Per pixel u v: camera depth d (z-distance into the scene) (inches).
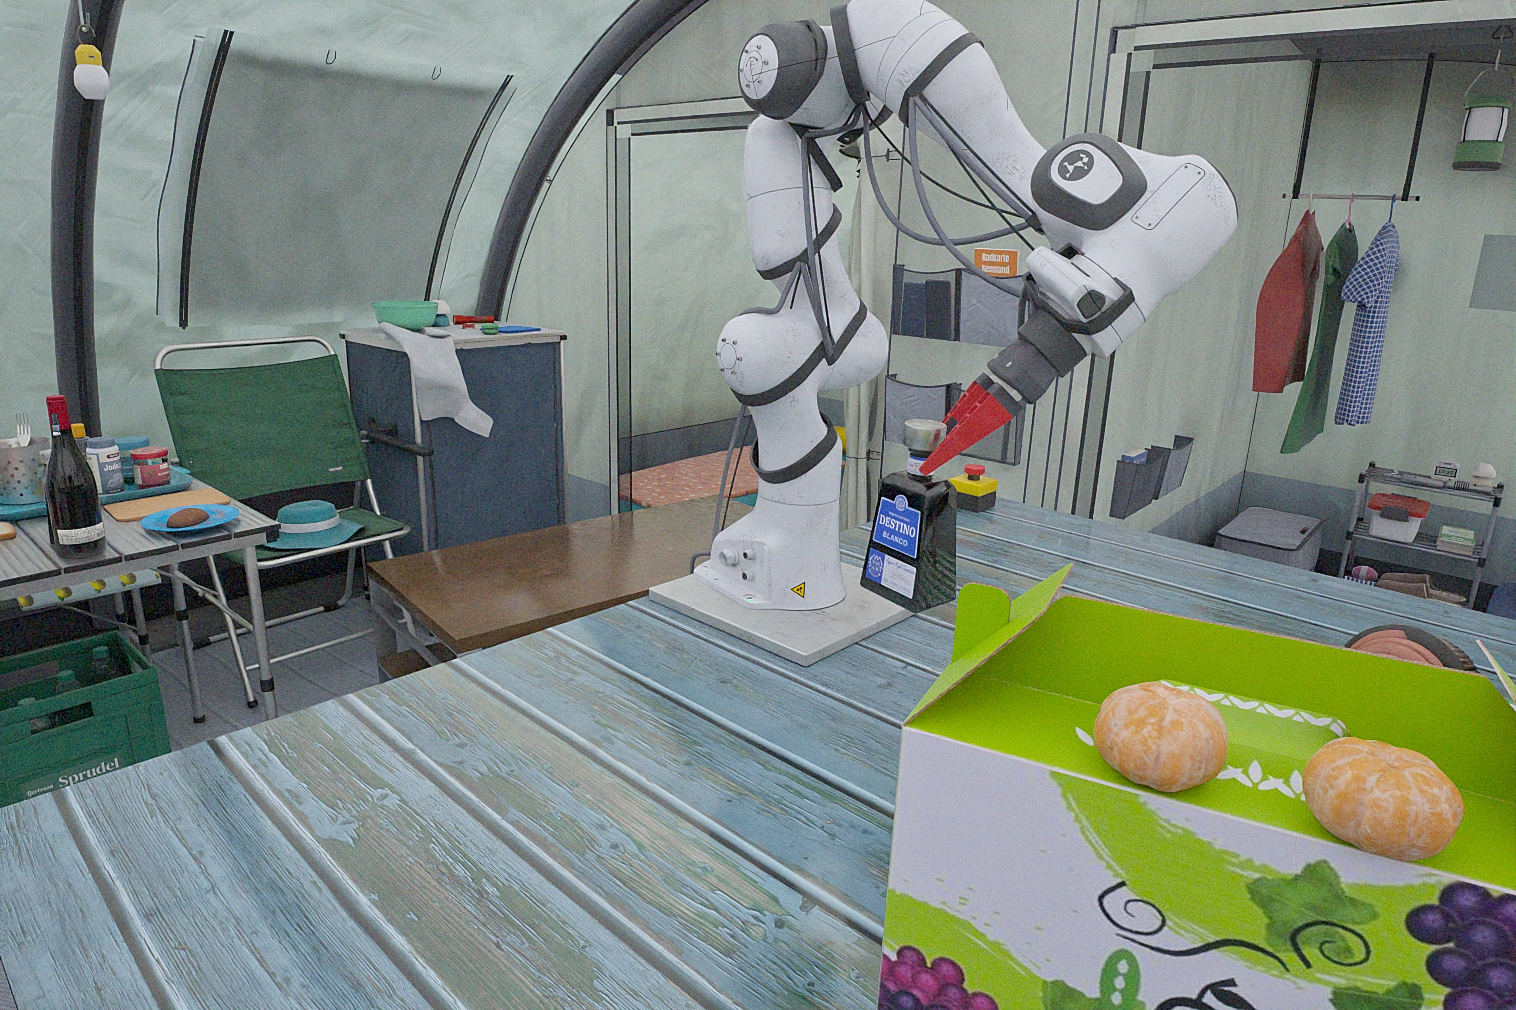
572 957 25.16
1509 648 47.33
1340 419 130.74
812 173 44.05
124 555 67.25
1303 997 16.14
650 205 145.09
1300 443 133.98
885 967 20.40
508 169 128.55
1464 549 130.03
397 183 116.60
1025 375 31.66
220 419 104.34
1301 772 17.41
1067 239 33.82
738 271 173.88
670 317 168.34
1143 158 31.81
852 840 30.62
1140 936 17.36
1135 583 55.12
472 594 89.43
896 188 94.56
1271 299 131.75
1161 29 75.14
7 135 85.82
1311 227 134.28
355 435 114.88
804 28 39.38
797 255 44.21
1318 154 141.32
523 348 122.09
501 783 33.04
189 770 32.87
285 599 130.04
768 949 25.73
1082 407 85.97
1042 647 20.15
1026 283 32.80
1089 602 19.43
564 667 42.05
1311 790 15.37
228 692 103.58
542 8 103.54
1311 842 15.48
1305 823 15.82
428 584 91.50
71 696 77.04
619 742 36.04
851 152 96.87
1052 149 33.14
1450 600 136.07
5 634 108.84
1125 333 31.99
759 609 47.61
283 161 104.29
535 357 123.84
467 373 116.44
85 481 65.42
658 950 25.54
